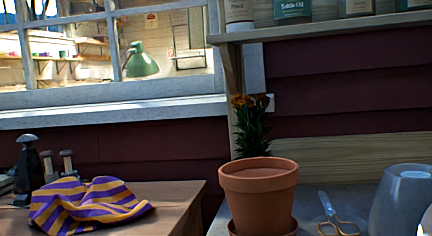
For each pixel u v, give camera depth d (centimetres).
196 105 92.3
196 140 99.0
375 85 88.3
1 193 100.3
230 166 64.5
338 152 83.9
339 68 88.8
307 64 90.2
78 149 106.3
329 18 80.0
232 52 80.2
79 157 106.4
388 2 77.3
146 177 103.6
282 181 54.6
